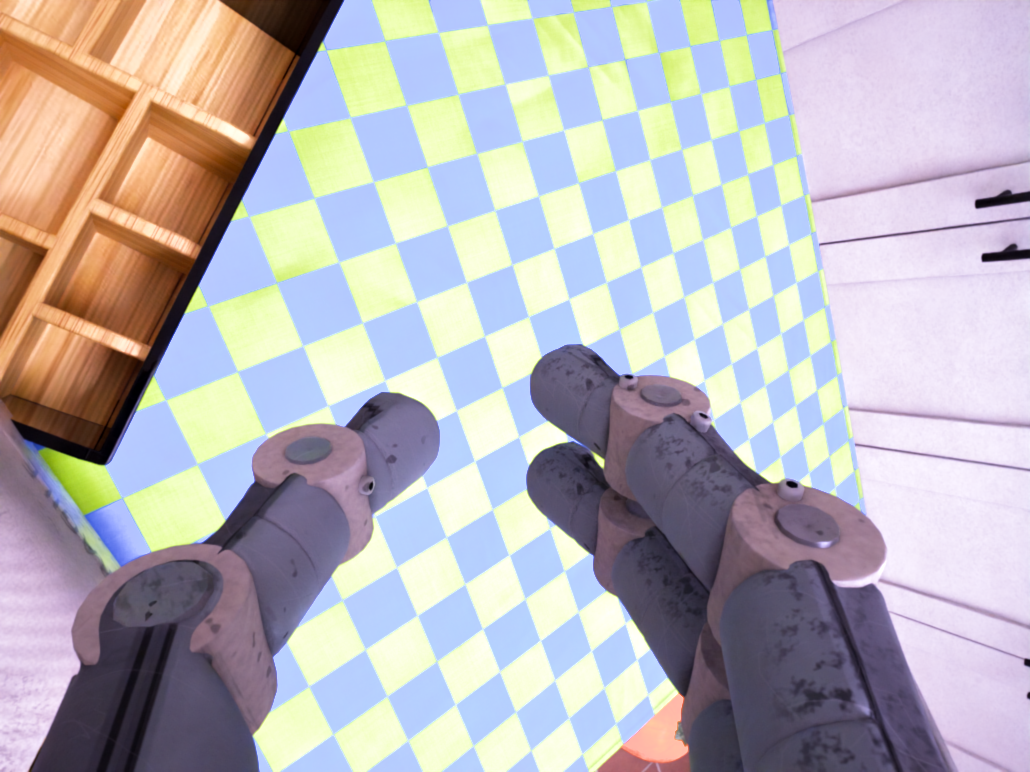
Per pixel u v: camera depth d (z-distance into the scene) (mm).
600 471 106
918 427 965
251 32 367
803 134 926
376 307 435
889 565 1127
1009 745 1076
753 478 72
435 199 453
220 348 384
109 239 337
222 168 347
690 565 71
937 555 1039
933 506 1008
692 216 596
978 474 919
